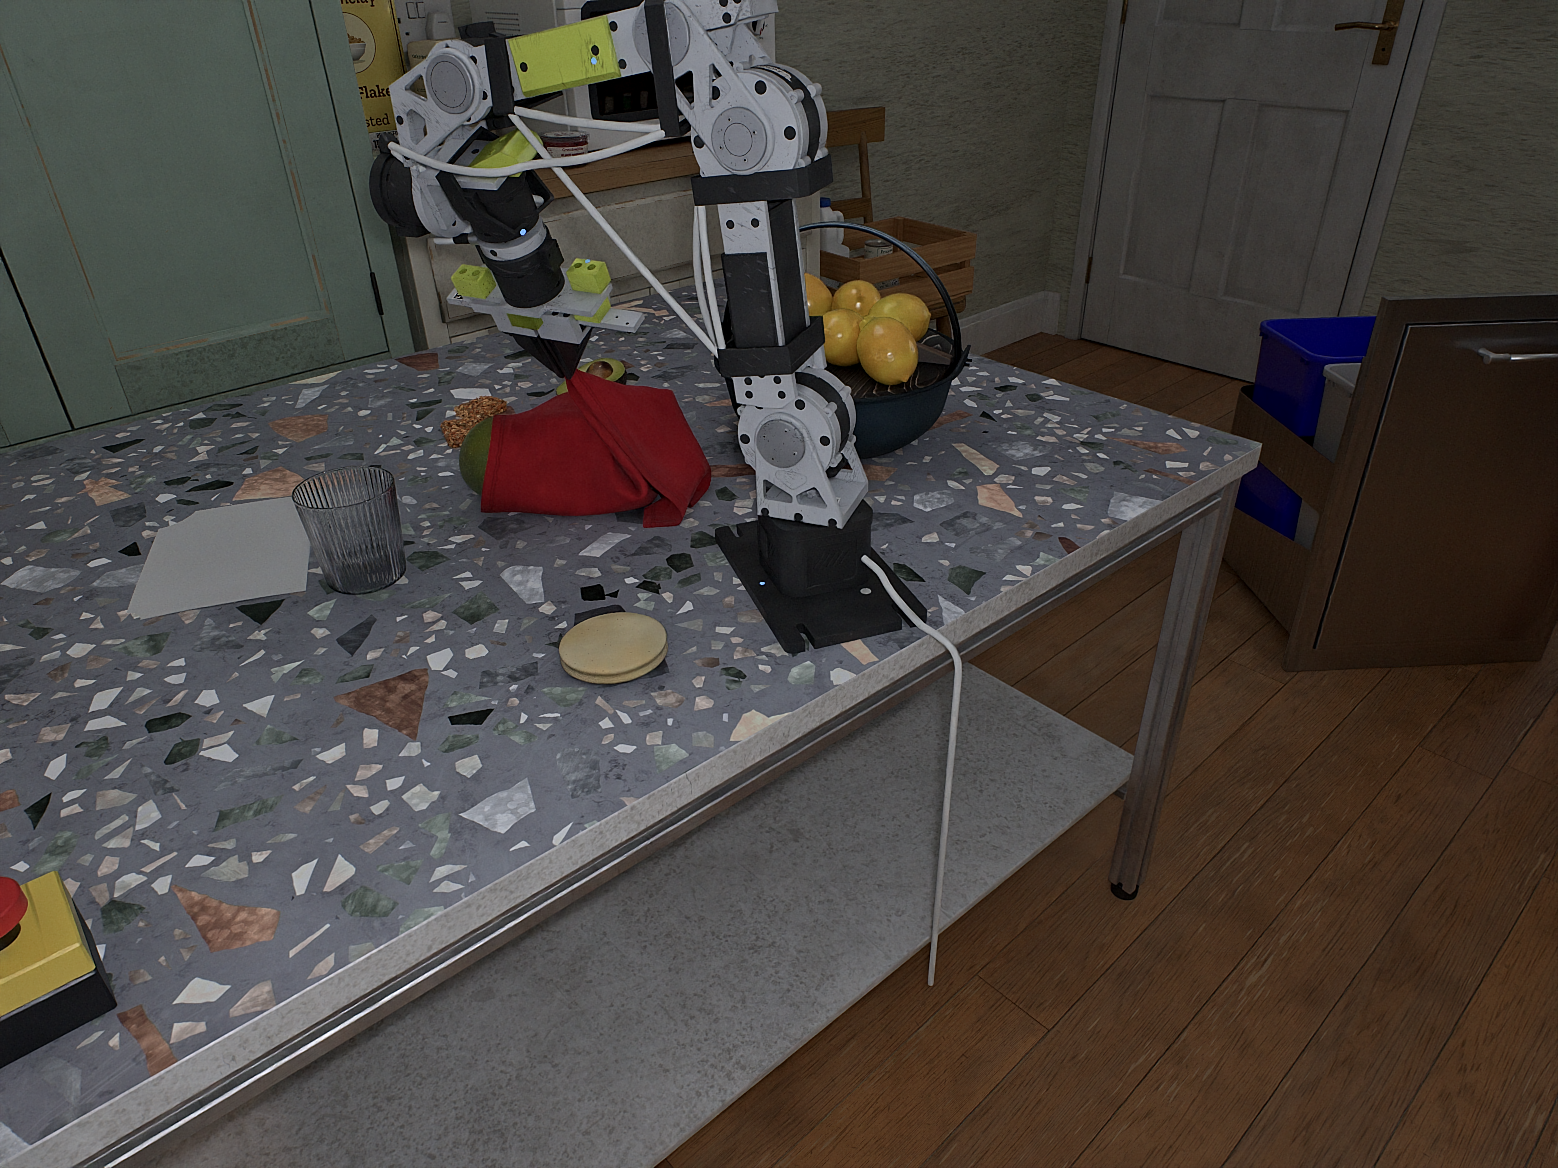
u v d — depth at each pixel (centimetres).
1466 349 167.2
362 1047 108.7
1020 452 114.8
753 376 80.3
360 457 117.0
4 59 117.5
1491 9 250.3
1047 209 354.8
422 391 134.5
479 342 151.2
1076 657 204.9
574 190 77.6
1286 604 202.7
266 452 118.7
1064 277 364.5
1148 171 328.6
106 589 93.2
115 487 111.4
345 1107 103.1
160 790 70.4
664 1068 106.0
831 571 87.8
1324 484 187.7
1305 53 283.4
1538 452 177.2
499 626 86.9
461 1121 101.6
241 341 145.6
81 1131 50.9
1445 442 175.4
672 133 72.4
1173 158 321.2
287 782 70.9
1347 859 158.7
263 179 140.7
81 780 71.4
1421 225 278.0
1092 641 209.5
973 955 144.8
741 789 77.7
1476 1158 119.5
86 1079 52.2
